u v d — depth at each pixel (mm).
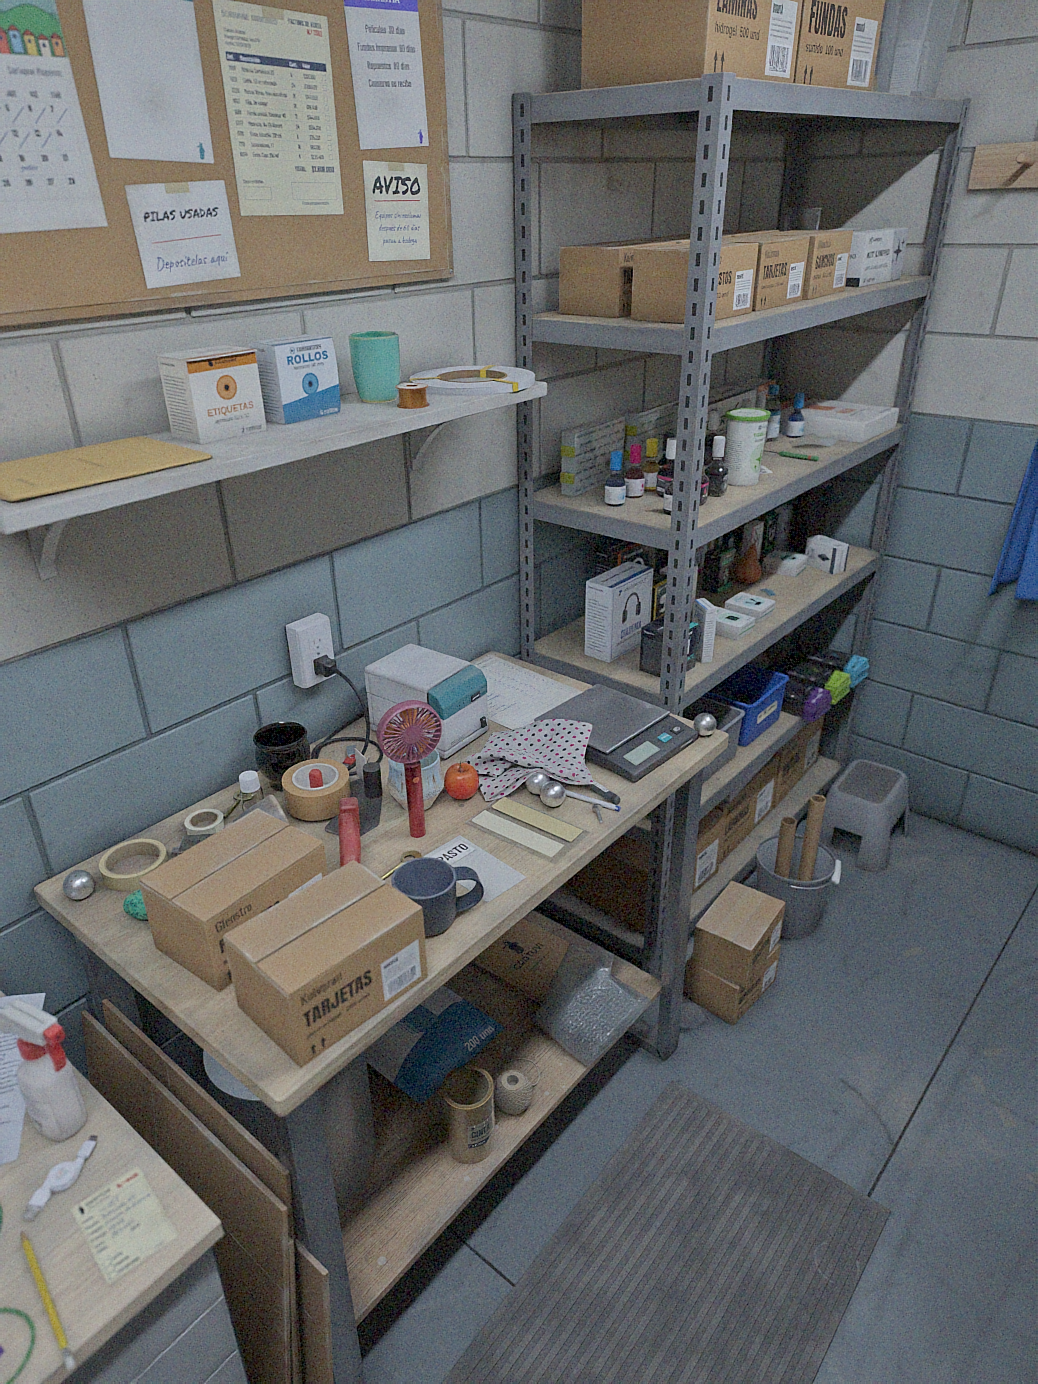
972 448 2471
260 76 1308
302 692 1721
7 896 1399
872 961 2412
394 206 1540
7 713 1316
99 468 1156
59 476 1115
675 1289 1711
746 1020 2250
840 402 2553
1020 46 2112
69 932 1498
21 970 1454
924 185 2323
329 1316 1294
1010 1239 1786
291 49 1331
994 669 2651
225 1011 1195
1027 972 2372
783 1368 1597
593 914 2438
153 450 1230
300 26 1332
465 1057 1853
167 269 1287
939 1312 1676
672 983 2029
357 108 1437
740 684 2634
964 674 2707
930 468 2556
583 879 2447
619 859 2322
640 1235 1797
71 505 1074
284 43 1321
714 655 2135
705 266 1566
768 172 2409
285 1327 1292
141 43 1182
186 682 1524
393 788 1536
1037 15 2075
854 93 1769
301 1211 1242
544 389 1647
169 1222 1027
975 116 2208
